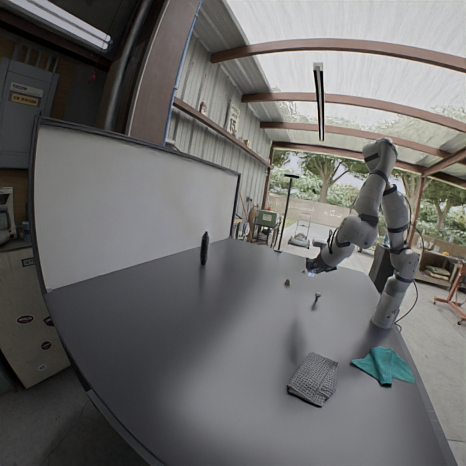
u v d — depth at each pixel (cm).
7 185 64.1
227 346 45.7
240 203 418.1
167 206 95.5
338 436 20.9
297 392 31.7
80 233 56.0
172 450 17.7
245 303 68.8
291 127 376.7
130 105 75.9
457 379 76.8
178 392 29.5
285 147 496.7
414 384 28.8
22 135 59.5
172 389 29.9
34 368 55.0
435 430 15.7
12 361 44.5
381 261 218.6
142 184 77.6
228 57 188.3
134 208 76.9
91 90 97.8
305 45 144.7
